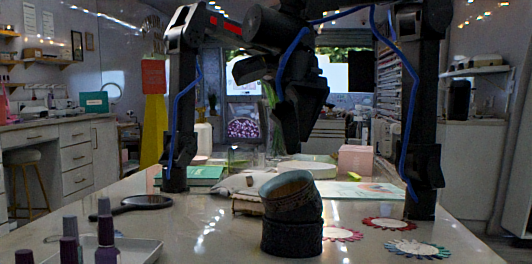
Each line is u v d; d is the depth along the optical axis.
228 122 10.703
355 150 1.319
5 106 3.230
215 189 1.158
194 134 1.151
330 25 8.688
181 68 1.094
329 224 0.825
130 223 0.915
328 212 0.909
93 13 5.346
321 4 0.657
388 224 0.795
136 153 6.953
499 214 3.109
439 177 0.775
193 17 1.052
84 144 4.171
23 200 4.074
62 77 4.769
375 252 0.665
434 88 0.737
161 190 1.200
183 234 0.821
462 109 3.066
